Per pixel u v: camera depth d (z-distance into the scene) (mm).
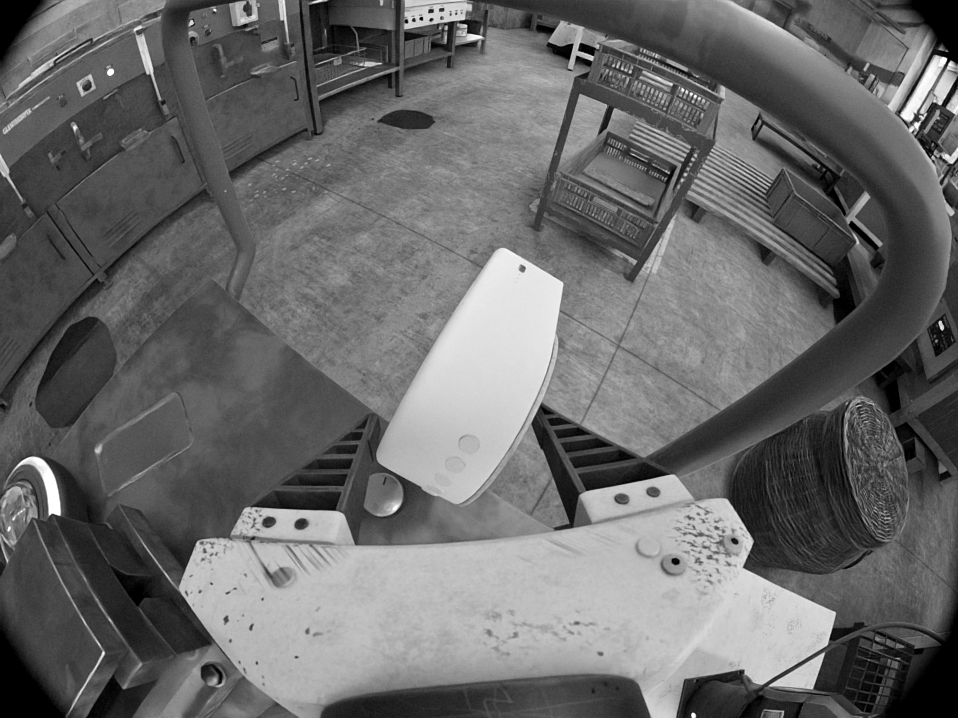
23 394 757
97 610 97
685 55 70
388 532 287
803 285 1587
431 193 1502
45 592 78
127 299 1059
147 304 1060
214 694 142
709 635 285
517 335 153
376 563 73
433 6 1815
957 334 777
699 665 266
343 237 1313
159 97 846
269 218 1341
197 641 153
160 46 720
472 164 1661
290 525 90
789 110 62
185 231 1271
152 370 327
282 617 57
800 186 1618
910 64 2028
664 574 65
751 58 58
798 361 122
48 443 710
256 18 935
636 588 63
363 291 1188
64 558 102
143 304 1058
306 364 360
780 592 307
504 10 3503
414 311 1168
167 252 1201
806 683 228
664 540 74
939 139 1036
